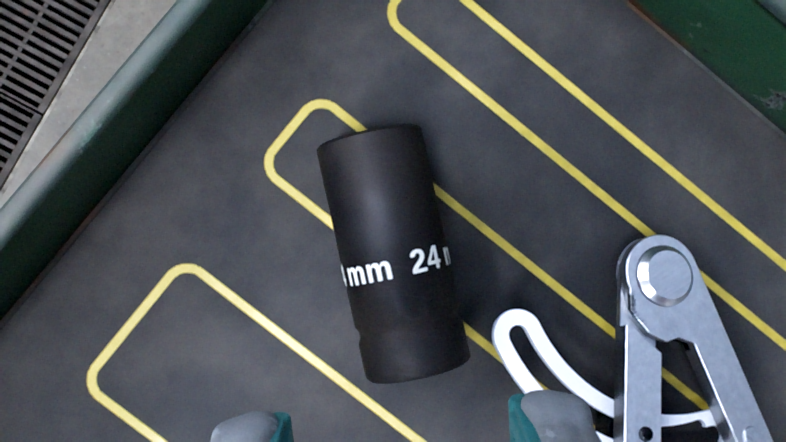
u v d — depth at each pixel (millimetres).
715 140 275
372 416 261
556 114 269
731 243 275
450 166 265
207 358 255
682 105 274
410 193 229
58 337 251
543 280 267
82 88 1066
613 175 271
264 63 259
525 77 268
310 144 260
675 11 260
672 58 274
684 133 274
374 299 229
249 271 257
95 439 251
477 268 265
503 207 267
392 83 263
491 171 266
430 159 264
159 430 253
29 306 250
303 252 259
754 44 246
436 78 265
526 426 121
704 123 275
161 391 254
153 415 253
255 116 258
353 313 239
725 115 275
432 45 265
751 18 236
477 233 265
